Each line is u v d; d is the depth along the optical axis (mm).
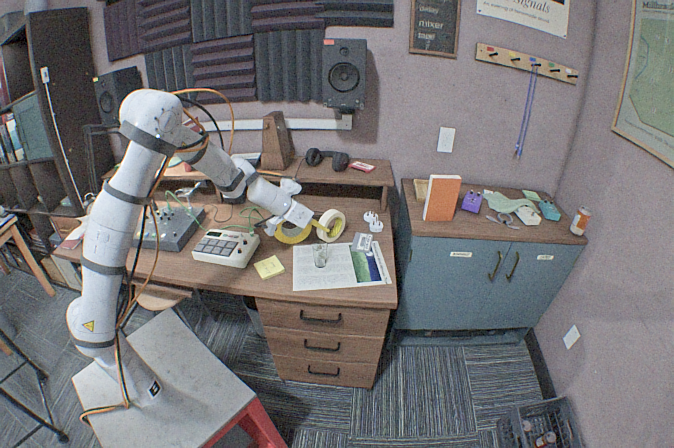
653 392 465
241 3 920
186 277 857
